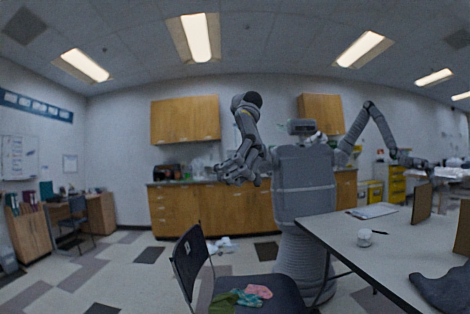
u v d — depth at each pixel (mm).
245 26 2018
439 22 956
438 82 2614
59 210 2243
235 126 3463
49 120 2185
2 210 1068
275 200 1391
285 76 3504
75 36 1401
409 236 605
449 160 3471
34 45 1084
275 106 3497
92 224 2887
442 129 3787
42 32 987
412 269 387
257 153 598
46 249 1623
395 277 391
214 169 582
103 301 1179
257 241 2783
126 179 3371
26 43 944
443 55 1584
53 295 960
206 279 1791
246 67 3213
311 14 1712
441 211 920
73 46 1561
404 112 3670
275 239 2794
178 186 2836
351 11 1507
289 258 1336
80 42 1556
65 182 2644
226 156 3461
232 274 1884
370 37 1982
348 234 815
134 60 2436
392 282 375
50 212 2012
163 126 3078
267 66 3192
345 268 1664
